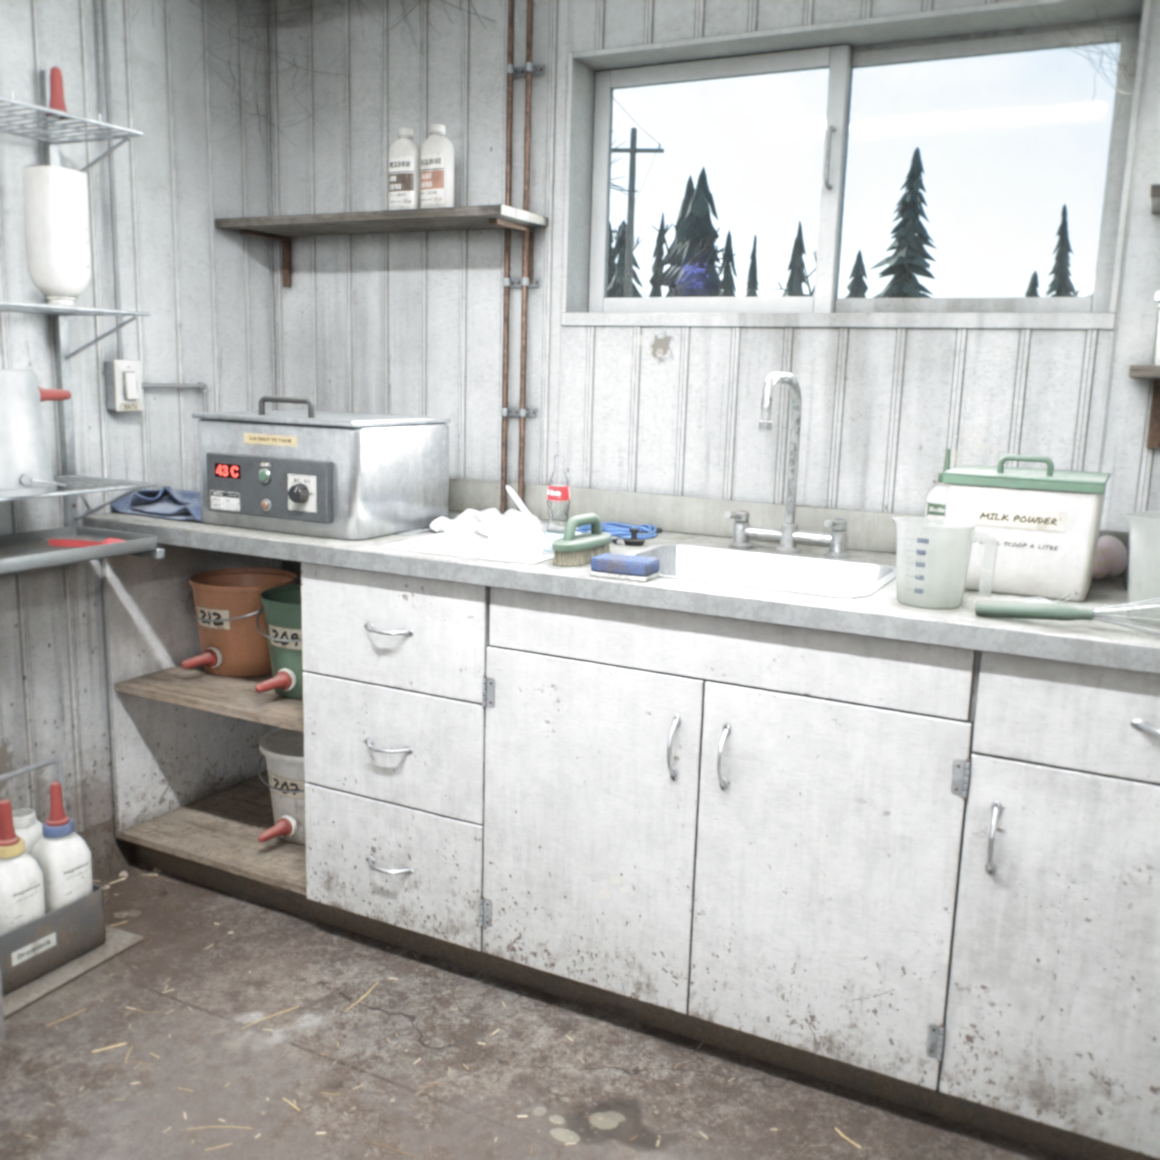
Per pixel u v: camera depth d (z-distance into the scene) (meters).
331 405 3.037
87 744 2.683
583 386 2.677
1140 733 1.640
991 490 1.923
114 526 2.545
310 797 2.426
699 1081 2.028
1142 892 1.671
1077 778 1.690
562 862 2.146
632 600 1.963
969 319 2.246
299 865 2.612
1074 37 2.182
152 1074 2.004
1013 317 2.208
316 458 2.343
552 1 2.563
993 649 1.692
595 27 2.530
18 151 2.360
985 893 1.780
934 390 2.307
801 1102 1.977
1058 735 1.693
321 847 2.433
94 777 2.711
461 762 2.223
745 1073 2.055
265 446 2.403
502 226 2.570
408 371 2.904
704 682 1.962
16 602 2.472
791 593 1.902
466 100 2.704
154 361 2.736
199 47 2.754
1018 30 2.254
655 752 2.017
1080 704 1.672
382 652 2.274
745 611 1.868
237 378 2.986
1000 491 1.917
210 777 3.021
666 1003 2.085
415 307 2.865
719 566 2.352
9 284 2.375
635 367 2.603
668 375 2.573
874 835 1.850
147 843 2.726
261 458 2.385
